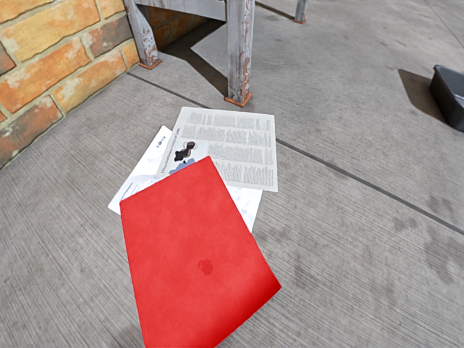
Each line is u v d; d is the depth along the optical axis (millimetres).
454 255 304
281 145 453
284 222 345
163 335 247
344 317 261
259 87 593
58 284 274
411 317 255
